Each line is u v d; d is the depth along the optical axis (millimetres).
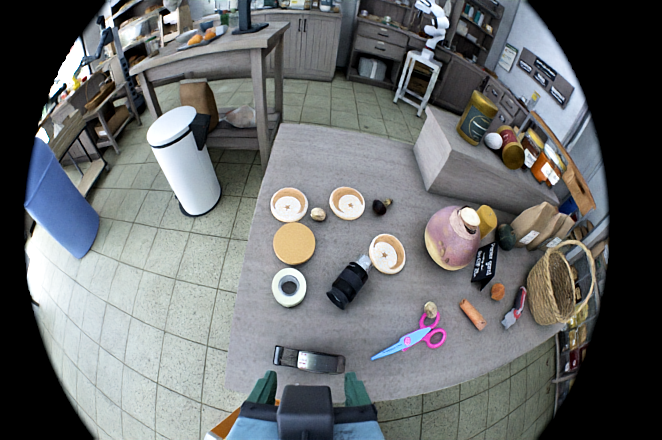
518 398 705
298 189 440
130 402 590
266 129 1105
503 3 974
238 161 1520
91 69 1459
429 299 344
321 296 335
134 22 1281
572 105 693
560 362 677
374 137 566
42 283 635
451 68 1996
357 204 423
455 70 1999
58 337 527
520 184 382
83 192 1108
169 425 605
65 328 604
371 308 331
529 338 292
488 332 310
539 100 1237
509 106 1600
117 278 943
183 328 902
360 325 316
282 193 415
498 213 487
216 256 1133
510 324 303
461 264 319
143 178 1372
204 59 740
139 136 1669
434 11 1172
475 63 2010
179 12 660
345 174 476
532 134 320
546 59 845
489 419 680
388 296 343
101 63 1547
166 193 1316
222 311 986
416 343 303
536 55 980
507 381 802
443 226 328
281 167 468
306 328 307
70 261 874
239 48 690
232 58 759
